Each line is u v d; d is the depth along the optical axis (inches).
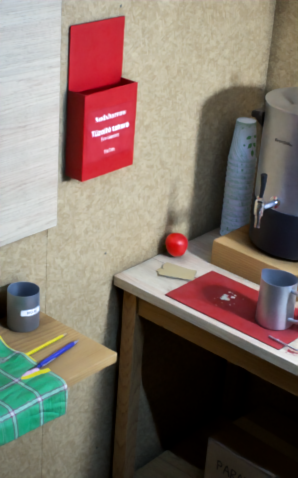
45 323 86.91
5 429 74.10
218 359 120.12
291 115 90.29
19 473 97.16
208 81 99.04
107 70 86.59
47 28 78.18
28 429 76.12
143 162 95.40
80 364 81.38
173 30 92.06
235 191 104.57
